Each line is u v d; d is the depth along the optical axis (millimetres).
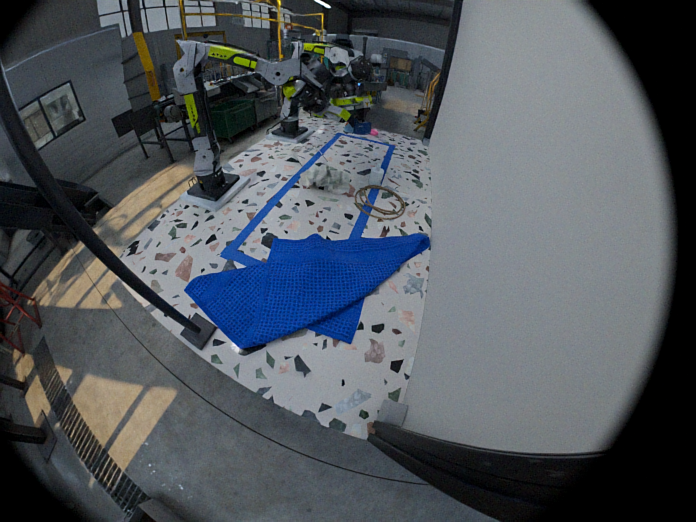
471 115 381
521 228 163
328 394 299
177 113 2108
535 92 132
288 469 619
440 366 233
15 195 775
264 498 497
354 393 299
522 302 132
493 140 260
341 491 532
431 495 441
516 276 153
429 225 574
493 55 237
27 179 1428
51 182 87
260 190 677
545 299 103
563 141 98
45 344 773
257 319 386
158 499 365
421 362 298
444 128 675
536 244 133
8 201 684
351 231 554
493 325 164
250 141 2899
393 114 4256
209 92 1968
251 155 859
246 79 3071
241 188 680
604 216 55
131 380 818
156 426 673
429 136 984
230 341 359
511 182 197
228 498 472
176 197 1986
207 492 475
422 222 582
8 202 686
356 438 728
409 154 903
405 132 3372
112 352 904
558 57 73
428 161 869
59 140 1803
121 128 2124
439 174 629
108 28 1497
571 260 84
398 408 249
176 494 422
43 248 1448
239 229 557
